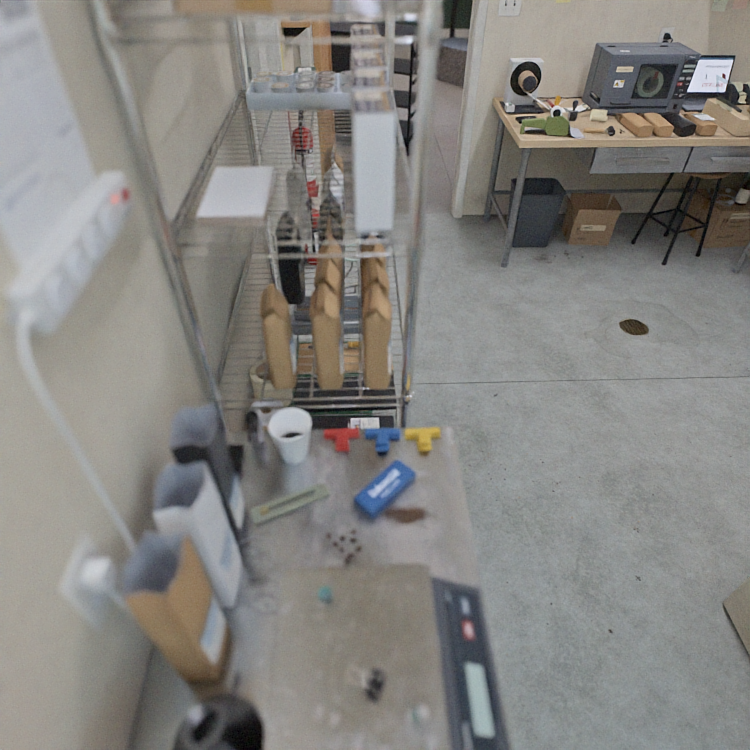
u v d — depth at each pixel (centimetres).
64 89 61.6
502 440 224.2
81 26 66.1
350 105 138.6
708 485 208.1
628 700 154.2
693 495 204.8
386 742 65.5
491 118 324.3
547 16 289.0
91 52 68.5
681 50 276.2
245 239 160.6
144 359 83.3
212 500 74.9
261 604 87.7
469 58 305.3
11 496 51.0
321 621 76.0
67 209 61.3
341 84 138.9
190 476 74.6
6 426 50.5
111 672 70.3
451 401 240.5
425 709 63.8
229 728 70.0
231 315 140.8
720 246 338.9
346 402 163.3
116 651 71.8
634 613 172.2
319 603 77.9
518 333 275.8
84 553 63.3
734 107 298.1
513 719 150.6
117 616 72.3
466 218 366.4
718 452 219.9
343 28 407.9
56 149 59.4
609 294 301.5
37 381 52.3
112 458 71.9
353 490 103.9
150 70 88.3
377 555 94.1
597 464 215.3
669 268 321.3
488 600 175.1
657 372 254.8
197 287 111.6
